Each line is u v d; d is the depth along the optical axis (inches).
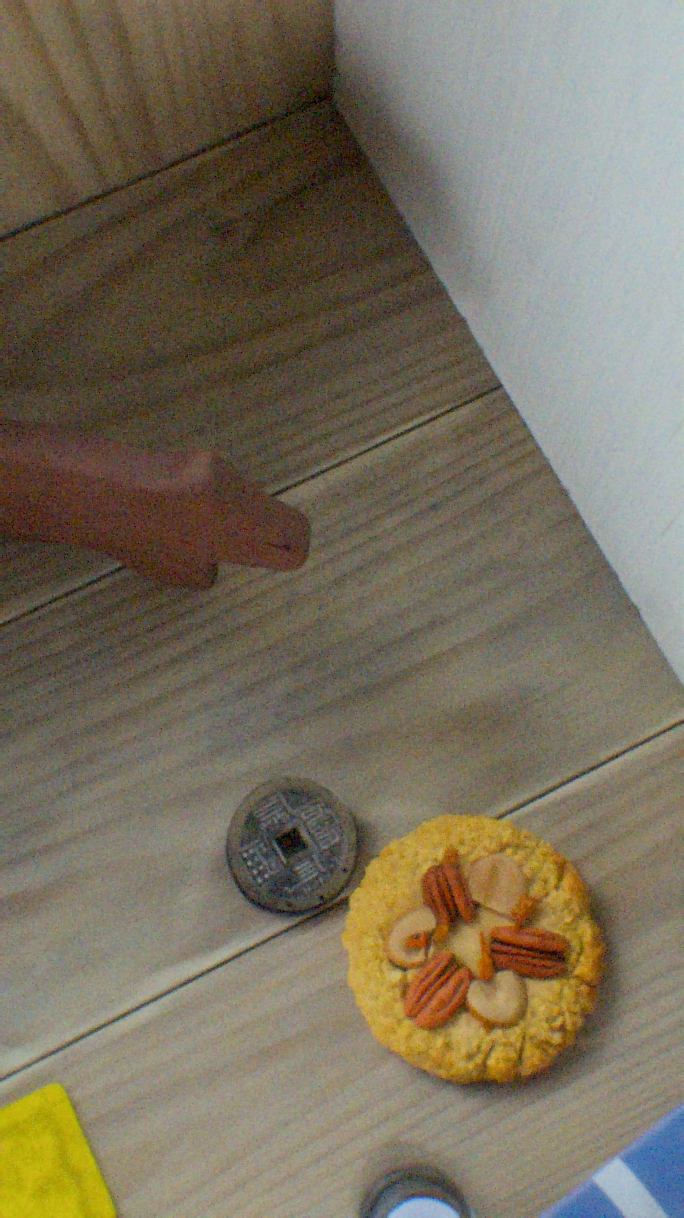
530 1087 19.01
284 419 21.65
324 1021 19.22
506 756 20.25
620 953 19.51
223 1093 18.95
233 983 19.35
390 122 21.00
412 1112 18.91
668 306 15.36
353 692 20.49
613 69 14.09
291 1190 18.63
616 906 19.68
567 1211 18.14
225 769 20.16
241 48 21.13
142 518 17.79
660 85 13.40
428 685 20.53
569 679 20.57
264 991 19.32
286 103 22.98
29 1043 19.11
